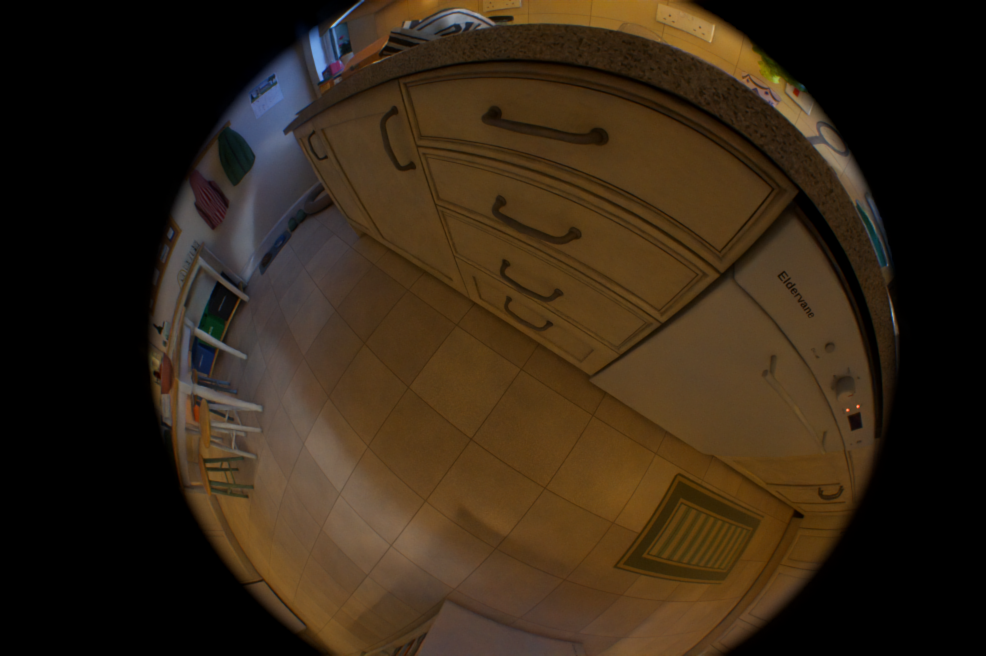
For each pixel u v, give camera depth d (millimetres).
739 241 150
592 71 98
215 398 369
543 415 831
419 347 915
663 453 768
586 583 566
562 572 596
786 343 163
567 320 520
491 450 783
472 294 764
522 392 860
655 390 510
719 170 113
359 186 548
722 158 102
